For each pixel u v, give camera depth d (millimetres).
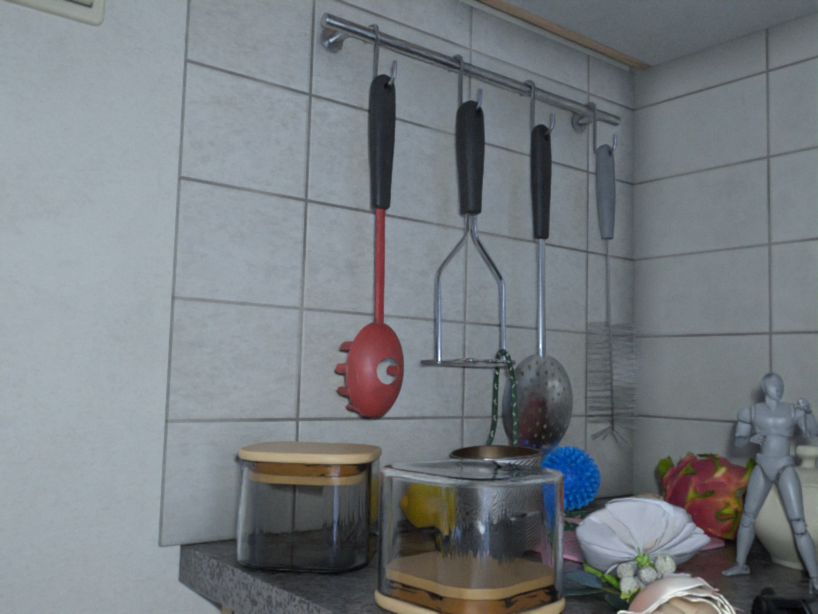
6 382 582
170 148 668
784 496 575
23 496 585
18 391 587
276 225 718
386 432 782
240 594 567
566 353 951
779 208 893
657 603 361
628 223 1040
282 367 714
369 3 796
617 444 1002
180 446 652
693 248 974
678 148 1001
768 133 910
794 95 890
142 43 658
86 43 630
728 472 716
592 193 997
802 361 861
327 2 765
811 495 614
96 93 633
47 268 604
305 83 745
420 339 814
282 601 522
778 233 892
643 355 1019
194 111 675
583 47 1014
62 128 616
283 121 728
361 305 771
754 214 916
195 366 664
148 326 649
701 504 718
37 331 597
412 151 820
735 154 940
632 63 1031
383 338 693
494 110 897
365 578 559
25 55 602
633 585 494
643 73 1052
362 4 790
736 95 945
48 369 600
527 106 931
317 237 744
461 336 849
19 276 591
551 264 943
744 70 939
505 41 914
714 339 943
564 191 964
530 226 924
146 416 644
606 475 986
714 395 938
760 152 916
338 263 757
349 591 524
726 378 928
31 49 605
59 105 615
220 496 671
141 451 640
